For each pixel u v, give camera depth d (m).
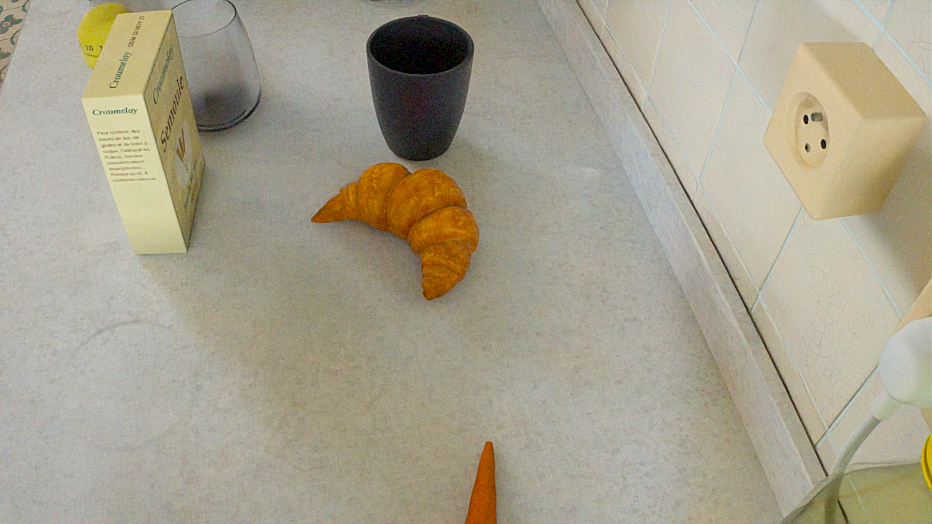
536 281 0.630
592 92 0.762
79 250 0.627
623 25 0.703
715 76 0.558
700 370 0.584
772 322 0.531
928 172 0.358
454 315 0.605
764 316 0.540
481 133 0.736
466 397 0.561
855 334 0.438
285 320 0.594
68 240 0.633
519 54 0.818
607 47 0.749
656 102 0.664
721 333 0.573
